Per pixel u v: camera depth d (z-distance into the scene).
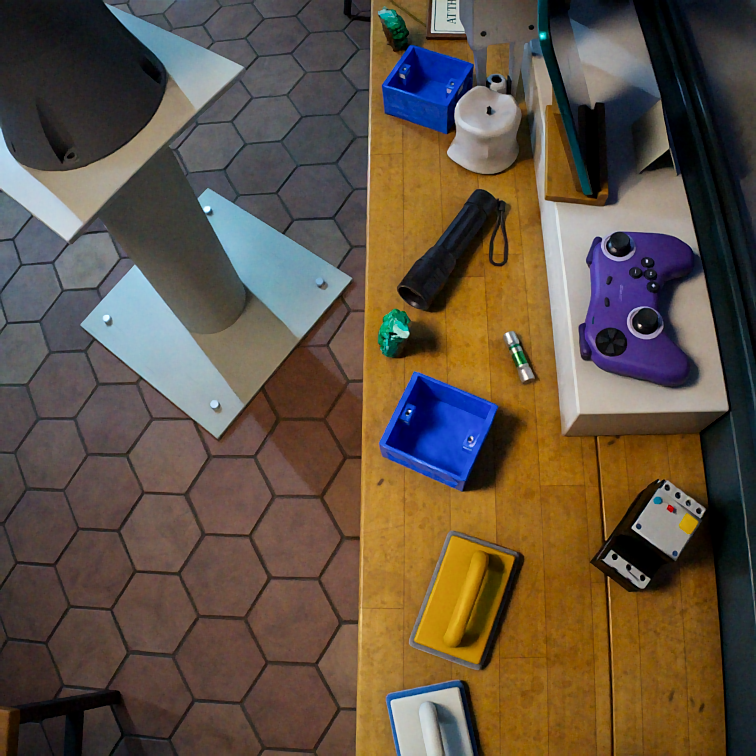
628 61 0.689
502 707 0.543
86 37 0.705
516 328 0.667
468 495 0.612
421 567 0.592
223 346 1.396
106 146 0.802
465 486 0.615
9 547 1.291
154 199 0.986
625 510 0.593
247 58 1.715
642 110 0.663
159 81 0.838
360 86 1.640
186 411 1.351
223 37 1.757
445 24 0.821
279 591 1.219
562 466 0.613
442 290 0.689
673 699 0.529
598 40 0.704
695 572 0.566
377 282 0.699
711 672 0.534
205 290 1.255
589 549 0.584
